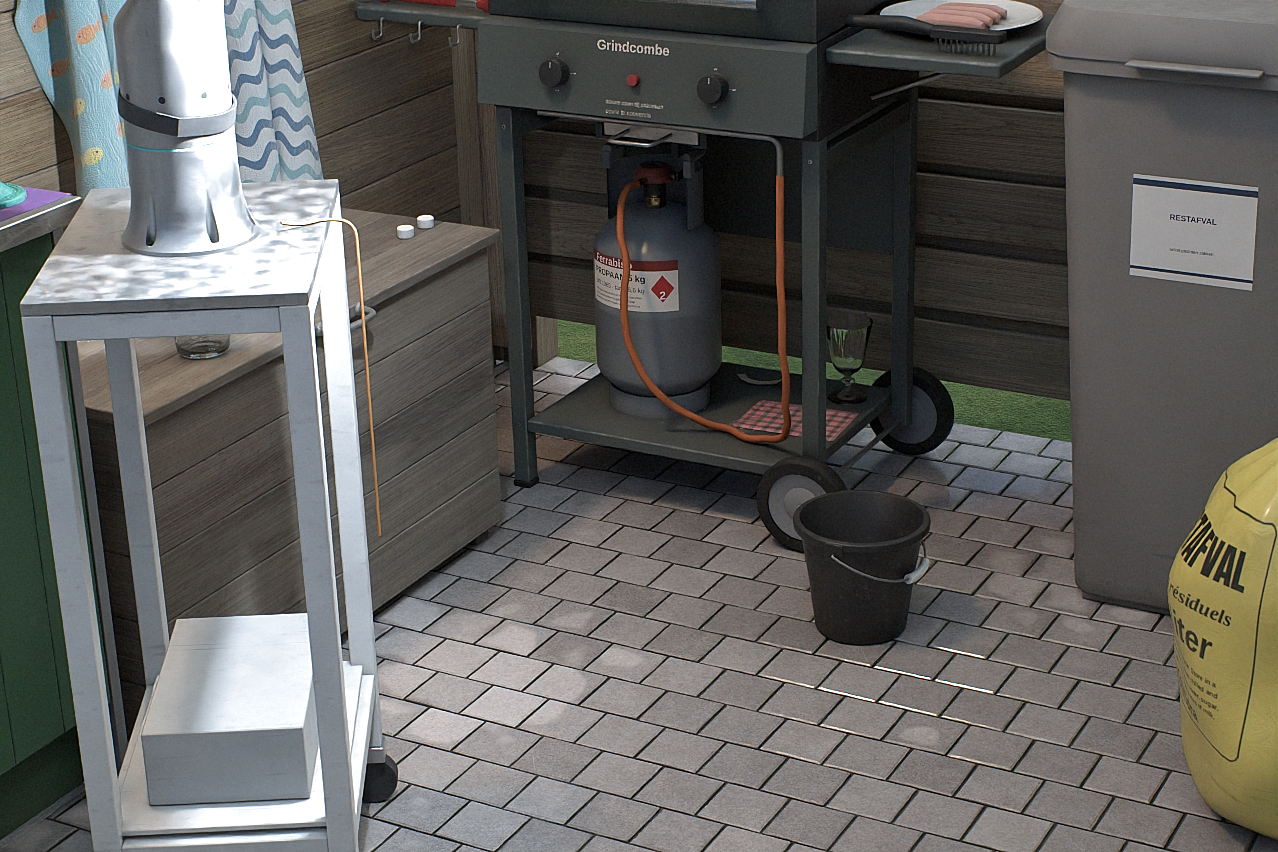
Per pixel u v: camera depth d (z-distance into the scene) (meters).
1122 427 3.576
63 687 3.099
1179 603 3.021
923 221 4.237
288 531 3.458
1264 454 3.011
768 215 4.245
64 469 2.563
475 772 3.288
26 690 3.034
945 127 4.153
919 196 4.224
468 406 3.861
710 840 3.109
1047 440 4.365
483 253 3.827
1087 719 3.387
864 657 3.577
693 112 3.719
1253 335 3.413
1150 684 3.473
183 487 3.218
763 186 4.229
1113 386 3.556
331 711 2.692
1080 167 3.443
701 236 4.075
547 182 4.606
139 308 2.497
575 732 3.387
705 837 3.113
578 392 4.292
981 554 3.910
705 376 4.146
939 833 3.108
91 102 3.424
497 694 3.500
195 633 3.012
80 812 3.217
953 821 3.133
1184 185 3.373
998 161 4.126
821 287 3.793
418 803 3.214
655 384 4.114
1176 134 3.349
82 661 2.652
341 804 2.739
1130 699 3.432
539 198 4.633
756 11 3.657
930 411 4.263
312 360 2.529
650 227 4.049
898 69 3.944
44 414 2.537
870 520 3.705
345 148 4.224
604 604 3.773
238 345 3.331
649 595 3.799
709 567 3.892
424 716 3.443
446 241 3.769
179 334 2.512
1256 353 3.422
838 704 3.451
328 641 2.658
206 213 2.632
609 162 4.086
